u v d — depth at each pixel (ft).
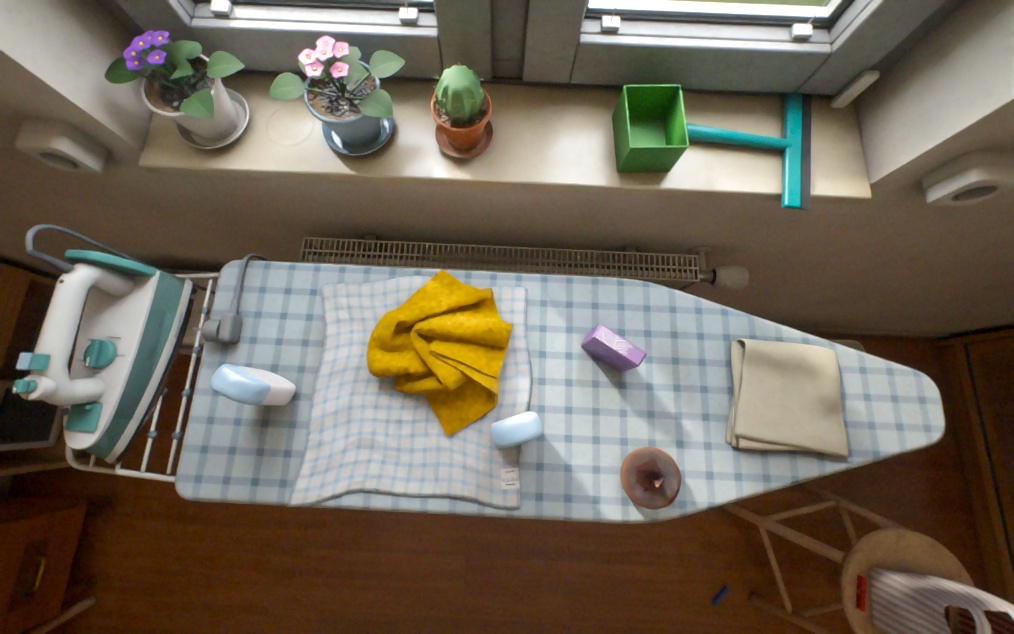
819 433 1.917
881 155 1.881
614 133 1.963
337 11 1.778
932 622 2.650
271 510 4.534
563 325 2.078
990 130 1.551
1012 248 2.528
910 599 2.771
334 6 1.774
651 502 1.886
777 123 2.000
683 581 4.376
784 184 1.886
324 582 4.370
